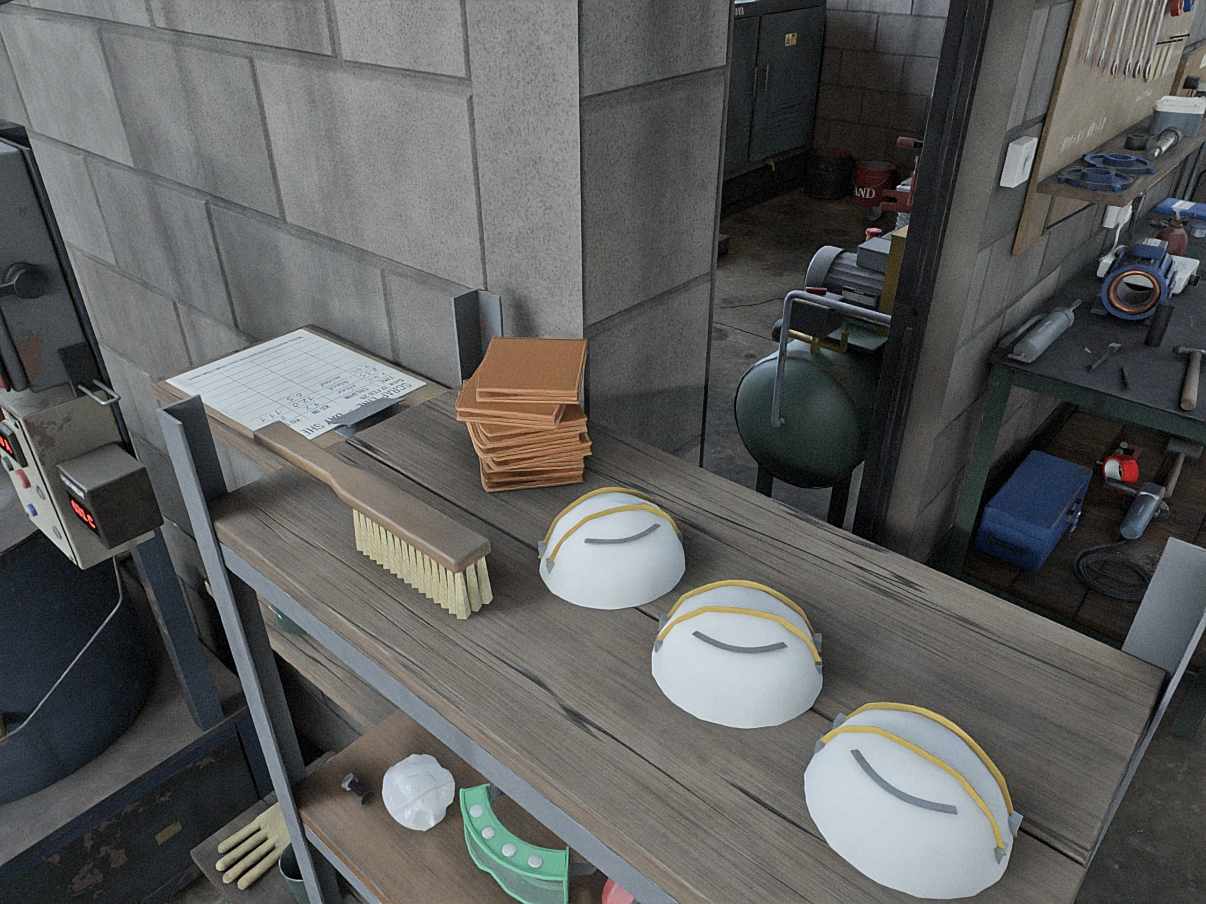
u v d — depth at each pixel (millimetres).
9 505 1511
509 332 1021
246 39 1138
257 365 1192
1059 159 2045
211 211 1410
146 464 2188
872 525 2295
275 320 1405
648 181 936
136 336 1860
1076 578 2420
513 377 784
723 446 3431
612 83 842
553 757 554
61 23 1484
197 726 1743
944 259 1922
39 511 1300
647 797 529
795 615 601
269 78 1138
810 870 489
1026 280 2266
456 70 907
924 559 2482
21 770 1578
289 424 1057
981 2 1647
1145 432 3083
